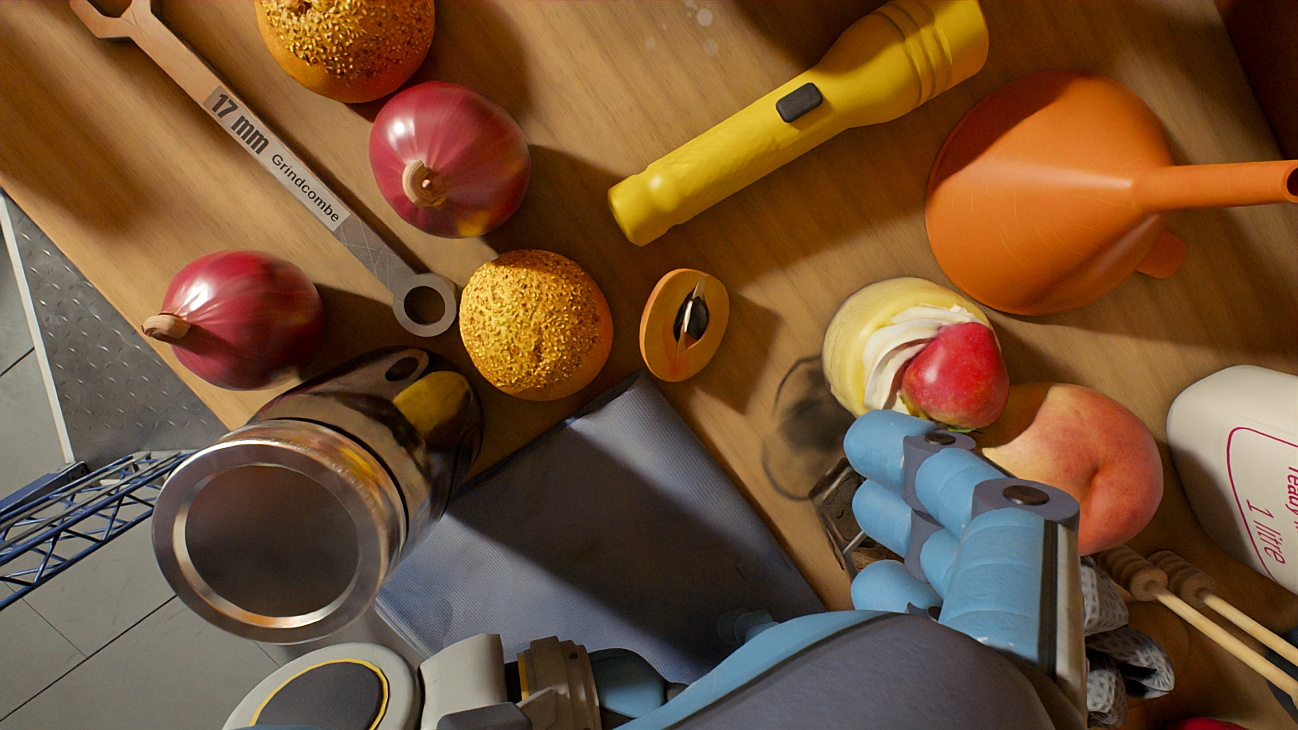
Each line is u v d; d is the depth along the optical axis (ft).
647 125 0.947
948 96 0.945
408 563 1.083
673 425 1.017
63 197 0.955
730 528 1.057
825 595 1.138
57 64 0.912
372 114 0.936
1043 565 0.224
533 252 0.934
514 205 0.863
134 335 3.389
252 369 0.844
